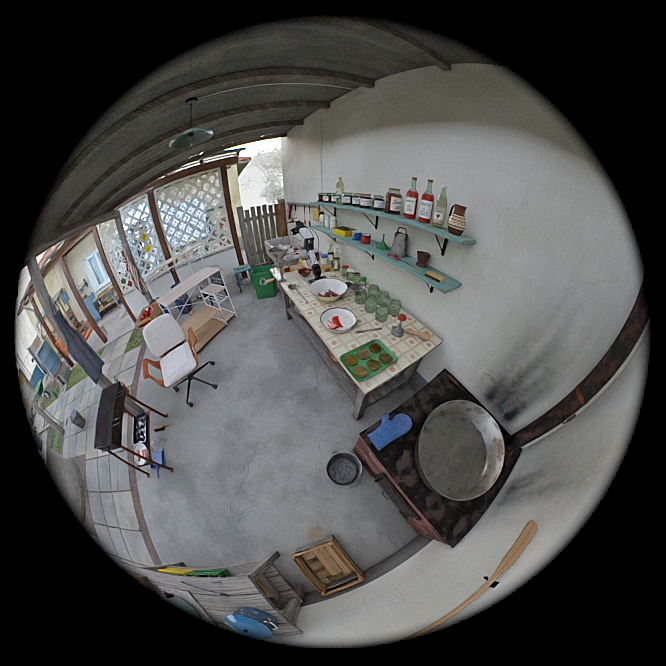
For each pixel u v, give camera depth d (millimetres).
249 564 465
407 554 580
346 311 1464
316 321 1418
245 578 246
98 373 806
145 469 920
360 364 1118
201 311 2340
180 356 1482
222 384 1834
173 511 721
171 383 1299
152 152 670
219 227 4434
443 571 247
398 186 1065
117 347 2127
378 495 1084
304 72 367
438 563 332
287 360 2113
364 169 1226
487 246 746
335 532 863
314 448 1402
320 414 1642
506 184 465
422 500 670
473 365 1096
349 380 1681
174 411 1506
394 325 1384
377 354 1174
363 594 290
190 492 931
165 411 1481
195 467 1126
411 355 1165
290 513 972
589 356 301
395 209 1055
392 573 428
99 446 460
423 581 241
